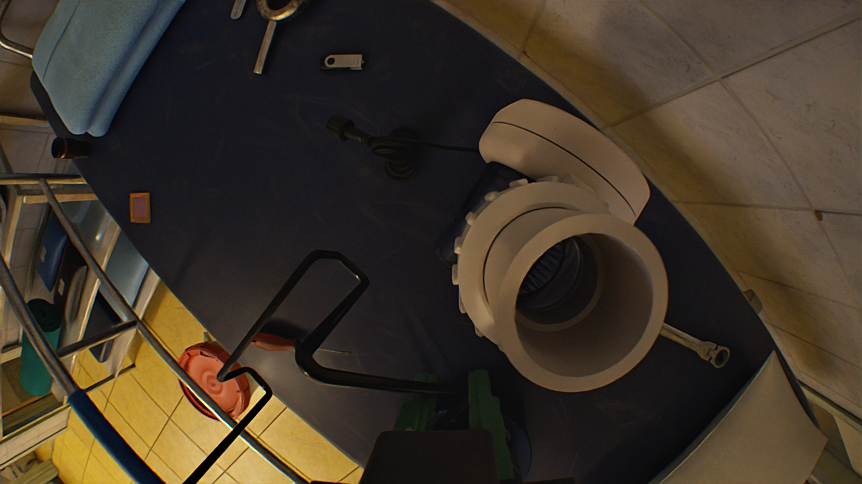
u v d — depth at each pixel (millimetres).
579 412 397
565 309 154
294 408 479
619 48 344
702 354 345
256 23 431
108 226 906
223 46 446
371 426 455
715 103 274
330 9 411
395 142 304
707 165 372
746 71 204
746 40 180
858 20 74
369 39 405
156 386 1576
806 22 115
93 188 526
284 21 411
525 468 369
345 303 179
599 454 395
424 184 412
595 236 129
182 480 1647
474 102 390
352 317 444
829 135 155
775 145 230
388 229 425
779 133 214
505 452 111
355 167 426
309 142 433
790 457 242
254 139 449
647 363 372
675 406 367
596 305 138
